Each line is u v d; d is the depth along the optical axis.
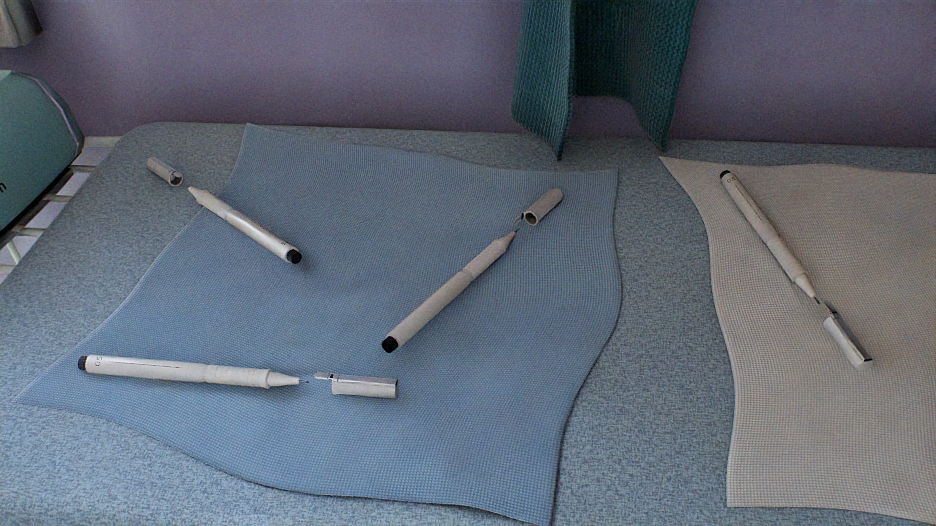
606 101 0.627
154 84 0.666
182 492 0.382
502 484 0.377
